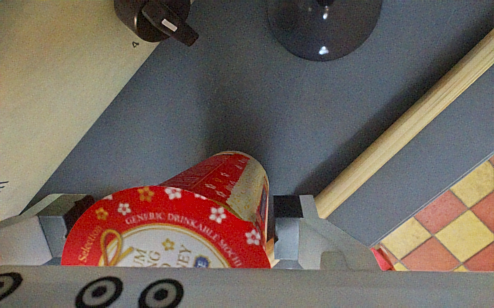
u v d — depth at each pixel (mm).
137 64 168
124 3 121
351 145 183
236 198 103
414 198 185
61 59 130
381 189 187
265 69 181
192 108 191
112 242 89
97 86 159
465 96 170
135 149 201
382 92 175
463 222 1038
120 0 122
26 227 94
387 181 185
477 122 172
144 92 192
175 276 59
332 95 179
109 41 141
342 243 79
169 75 188
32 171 176
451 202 1029
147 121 196
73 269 62
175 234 86
